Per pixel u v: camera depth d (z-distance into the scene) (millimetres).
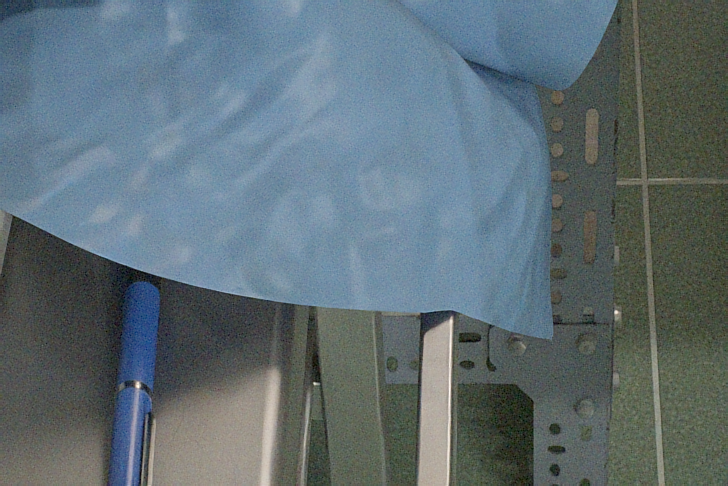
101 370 562
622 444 1697
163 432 547
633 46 1990
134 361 549
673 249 1826
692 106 1934
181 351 564
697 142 1905
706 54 1977
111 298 578
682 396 1724
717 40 1988
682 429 1703
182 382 557
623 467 1683
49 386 559
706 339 1760
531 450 1700
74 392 558
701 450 1689
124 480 525
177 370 560
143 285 566
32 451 546
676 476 1674
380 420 1367
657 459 1687
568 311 1491
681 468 1679
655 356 1754
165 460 541
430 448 545
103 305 576
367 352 1330
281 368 560
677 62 1972
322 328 1319
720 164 1886
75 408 554
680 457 1686
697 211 1852
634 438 1700
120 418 538
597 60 1358
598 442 1569
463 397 1738
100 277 583
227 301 574
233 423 548
